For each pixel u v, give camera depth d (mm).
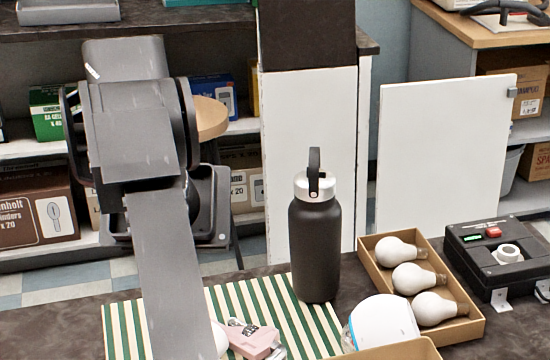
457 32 2698
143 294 393
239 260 2626
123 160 419
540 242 1505
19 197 2582
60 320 1218
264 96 2295
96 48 516
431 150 2610
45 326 1203
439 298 1233
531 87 3067
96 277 2727
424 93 2475
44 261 2749
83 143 505
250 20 2497
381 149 2530
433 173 2667
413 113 2501
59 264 2778
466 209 2816
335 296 1315
